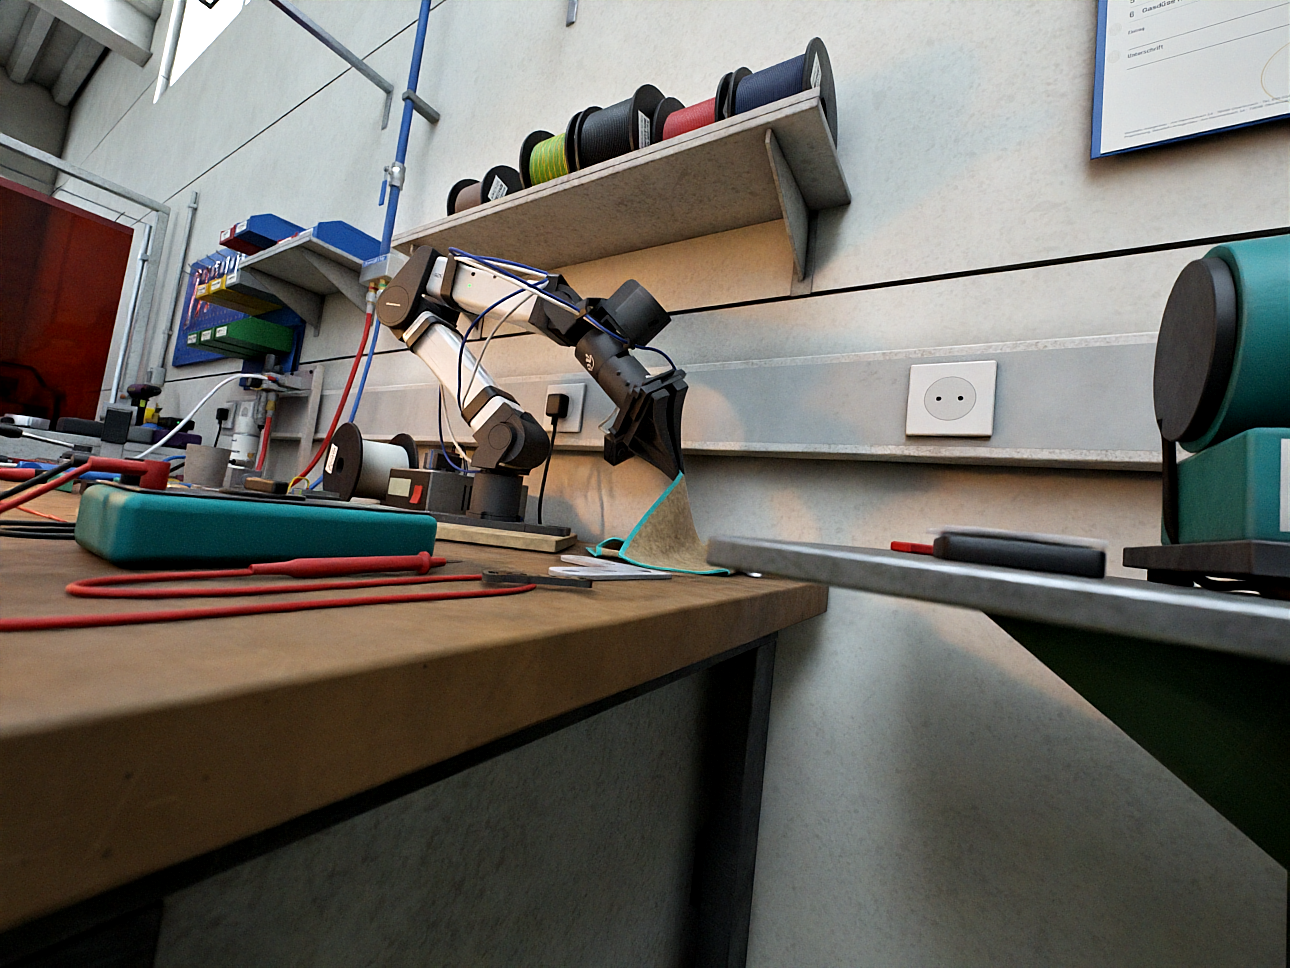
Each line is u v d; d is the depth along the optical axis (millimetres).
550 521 953
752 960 666
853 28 761
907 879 589
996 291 618
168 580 226
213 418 1924
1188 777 264
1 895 96
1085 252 577
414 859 295
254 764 130
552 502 957
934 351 598
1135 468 517
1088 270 573
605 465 902
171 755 116
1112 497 537
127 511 238
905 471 645
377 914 278
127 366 2408
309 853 247
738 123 623
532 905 382
